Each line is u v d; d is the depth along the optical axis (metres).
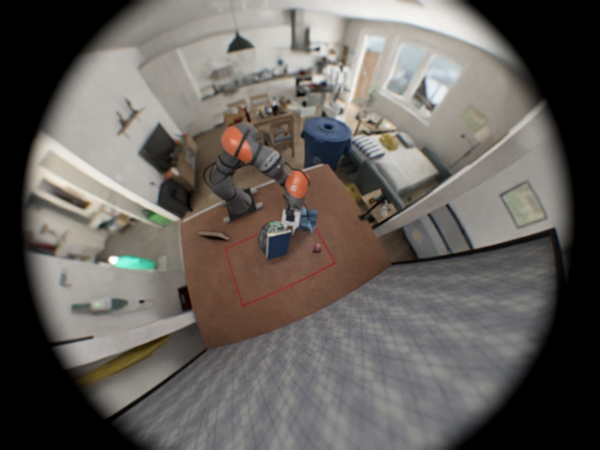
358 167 1.923
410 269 0.689
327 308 0.848
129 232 1.781
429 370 0.135
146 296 0.814
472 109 0.926
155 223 1.679
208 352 0.664
